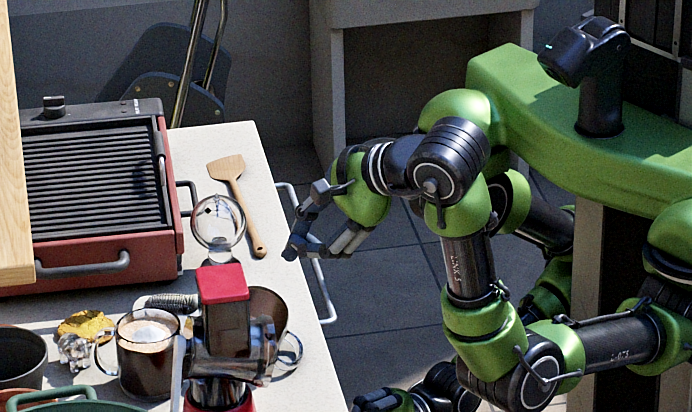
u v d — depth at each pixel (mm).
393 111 4953
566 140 2718
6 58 2196
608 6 2780
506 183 2911
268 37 4787
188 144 3151
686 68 2697
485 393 2363
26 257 1833
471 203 2164
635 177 2660
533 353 2331
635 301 2588
